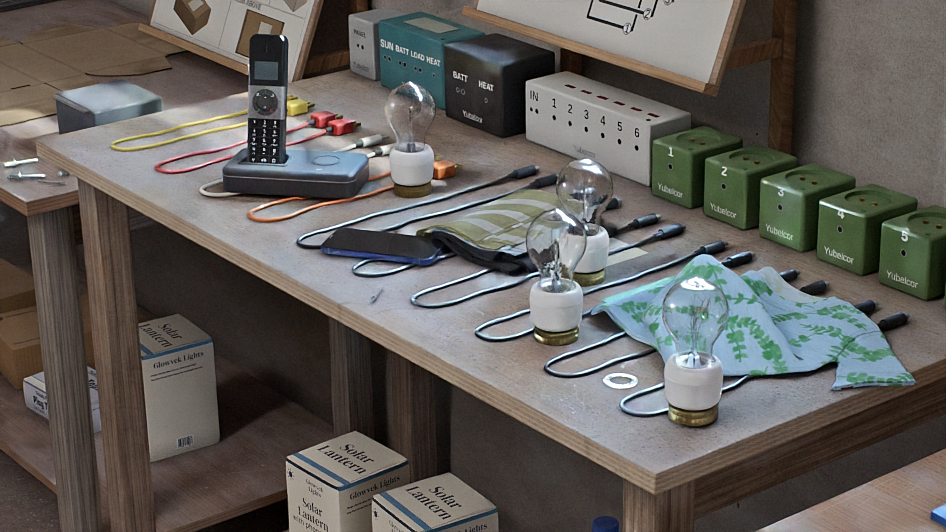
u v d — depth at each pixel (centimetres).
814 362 196.6
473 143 262.0
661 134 244.1
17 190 278.5
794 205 223.7
